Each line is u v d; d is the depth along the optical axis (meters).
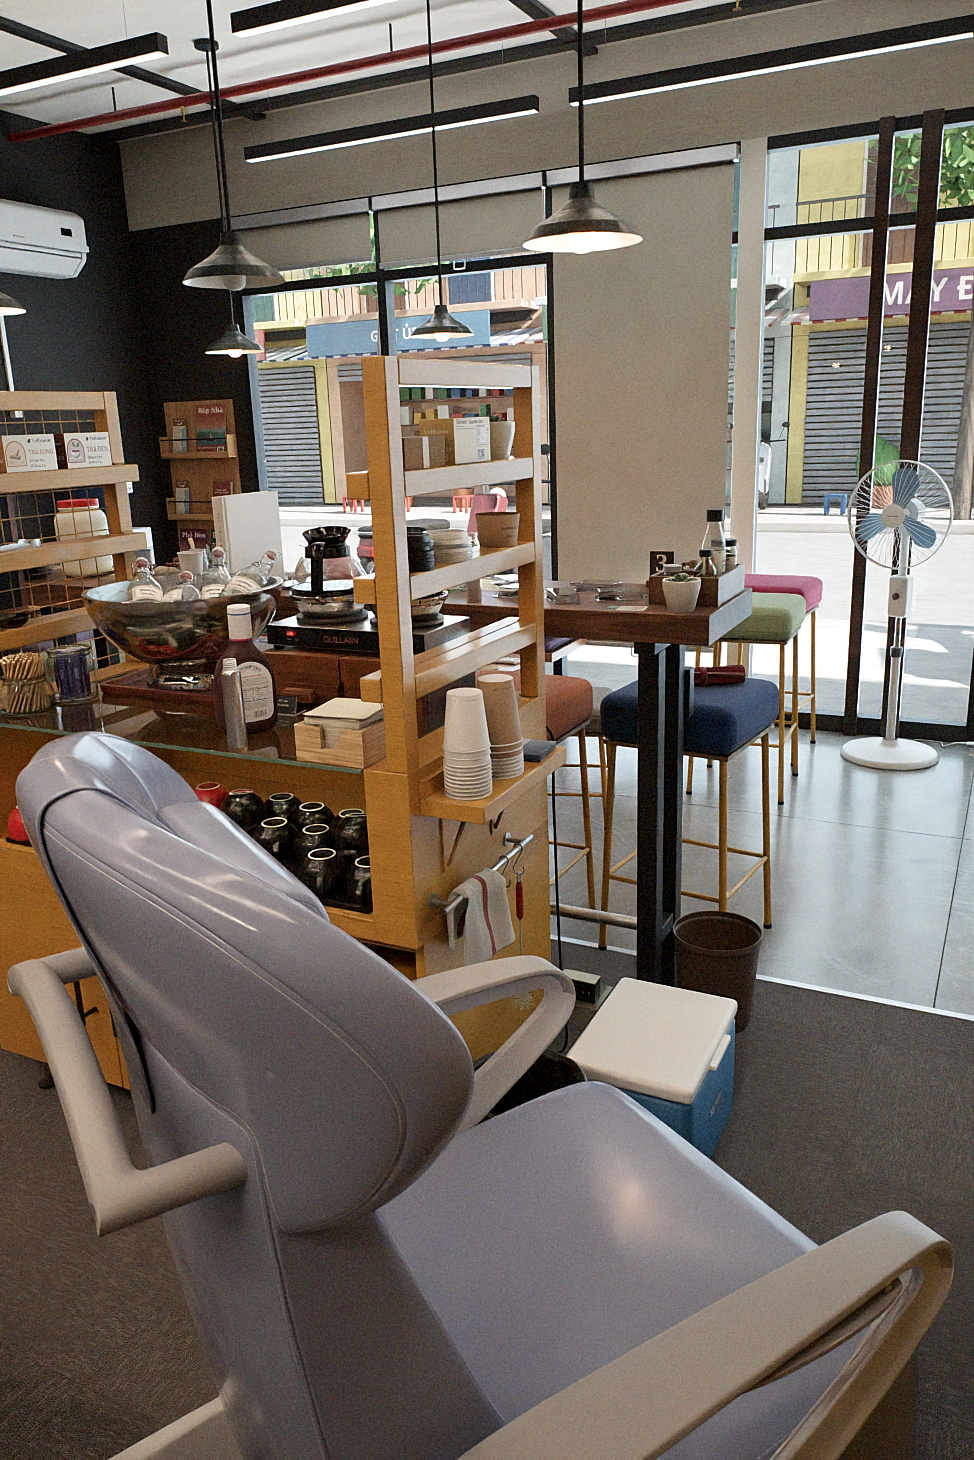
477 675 3.084
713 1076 2.108
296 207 5.525
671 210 4.680
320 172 5.413
